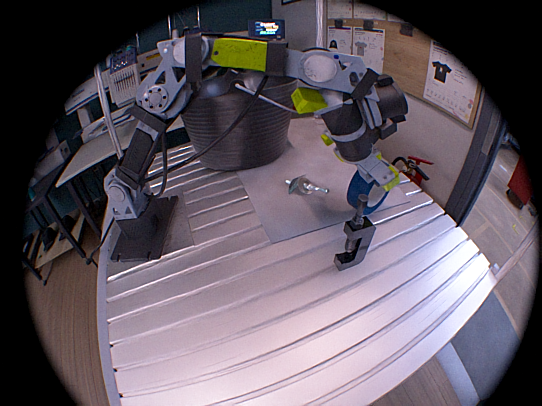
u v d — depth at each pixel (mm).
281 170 581
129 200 347
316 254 418
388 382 268
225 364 297
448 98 513
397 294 360
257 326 344
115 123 830
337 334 324
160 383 269
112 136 559
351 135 282
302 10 876
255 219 476
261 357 316
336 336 322
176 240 432
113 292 365
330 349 310
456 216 707
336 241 448
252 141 505
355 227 321
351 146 305
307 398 265
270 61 196
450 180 690
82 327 1060
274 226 457
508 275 1229
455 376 856
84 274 1333
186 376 281
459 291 352
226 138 482
